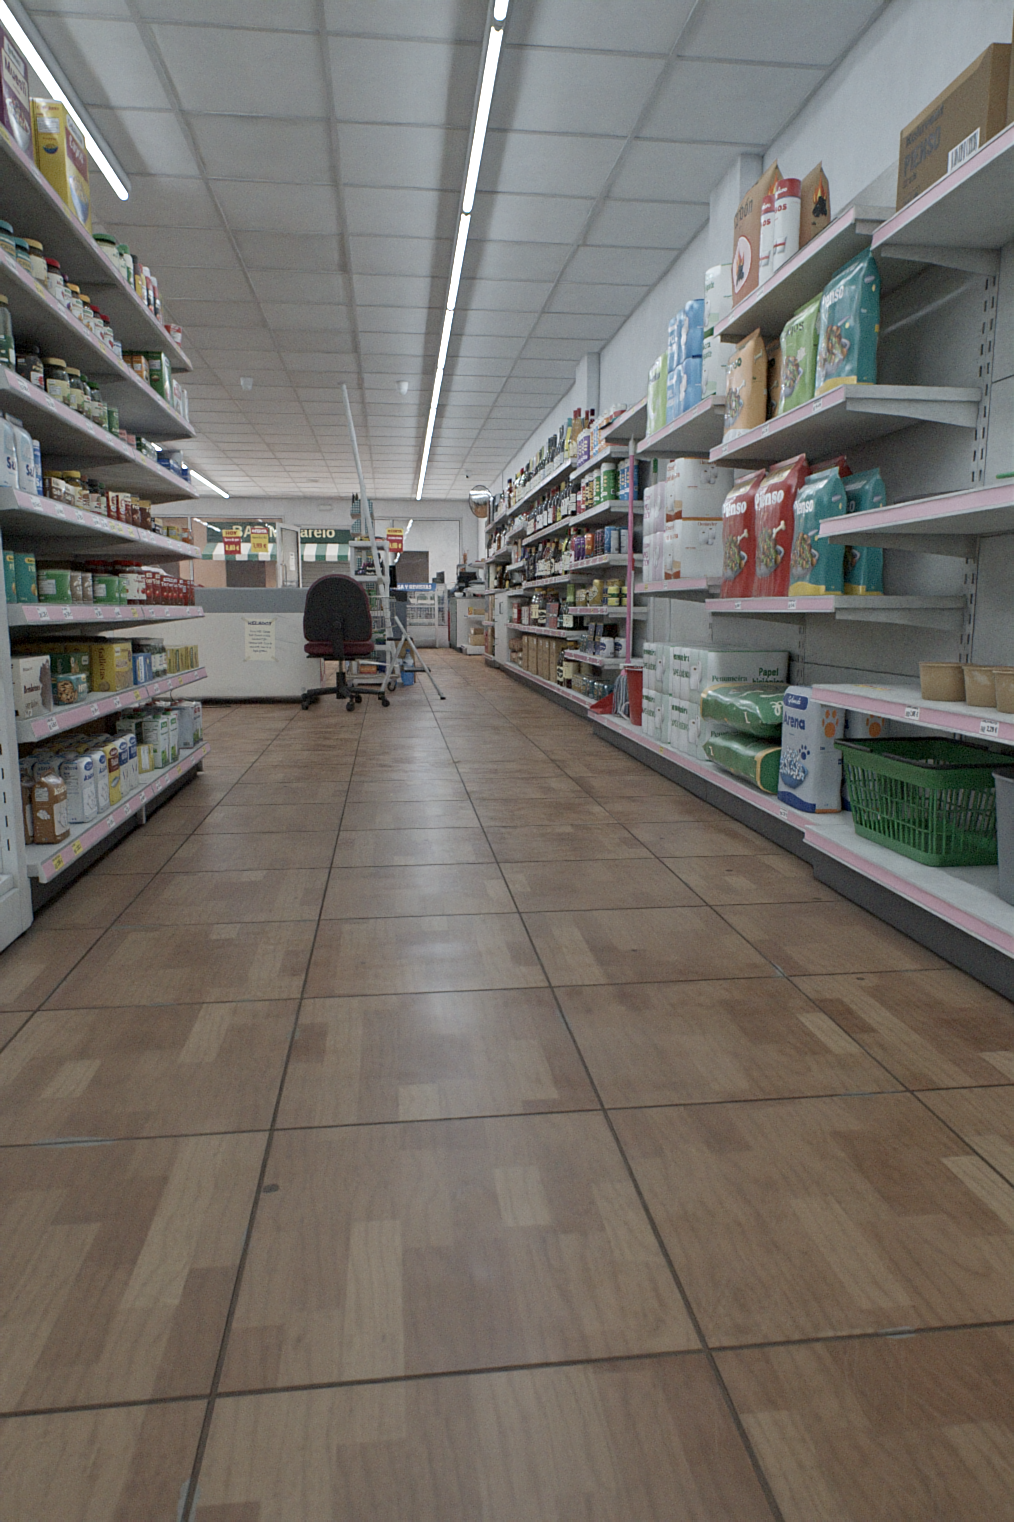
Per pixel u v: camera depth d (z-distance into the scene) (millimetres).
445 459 12628
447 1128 1309
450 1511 753
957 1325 951
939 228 2196
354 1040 1576
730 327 3179
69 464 2921
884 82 3150
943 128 2047
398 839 2954
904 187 2209
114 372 2876
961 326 2474
